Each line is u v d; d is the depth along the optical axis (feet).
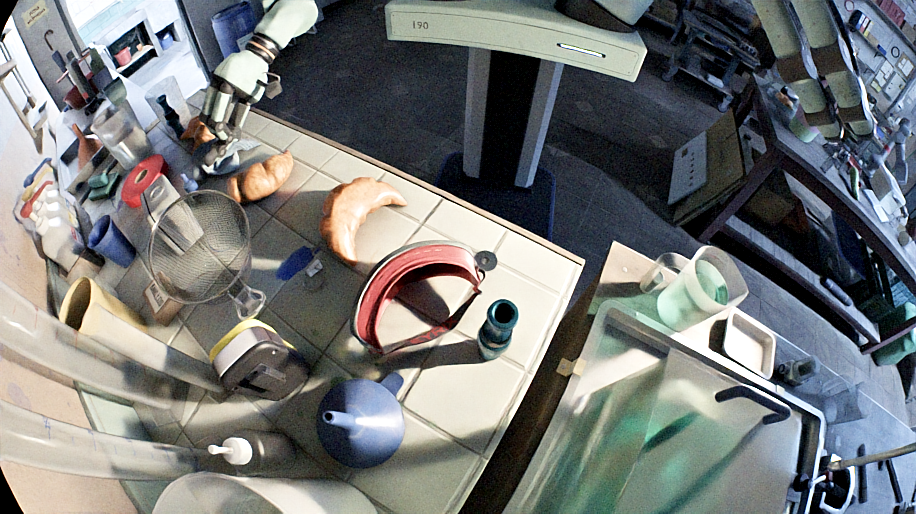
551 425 1.189
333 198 1.328
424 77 7.175
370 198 1.411
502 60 2.827
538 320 1.311
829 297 3.972
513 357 1.227
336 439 0.930
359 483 0.940
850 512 0.775
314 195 1.573
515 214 4.071
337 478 0.939
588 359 1.339
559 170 5.763
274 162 1.485
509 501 1.028
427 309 1.307
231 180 1.407
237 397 1.034
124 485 0.501
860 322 3.697
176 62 8.629
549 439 1.159
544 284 1.397
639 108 7.248
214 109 1.284
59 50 2.359
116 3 6.206
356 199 1.373
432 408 1.109
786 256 4.369
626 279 1.661
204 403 0.992
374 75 7.187
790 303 4.612
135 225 1.399
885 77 5.582
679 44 10.681
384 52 7.879
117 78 2.050
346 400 0.995
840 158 3.122
